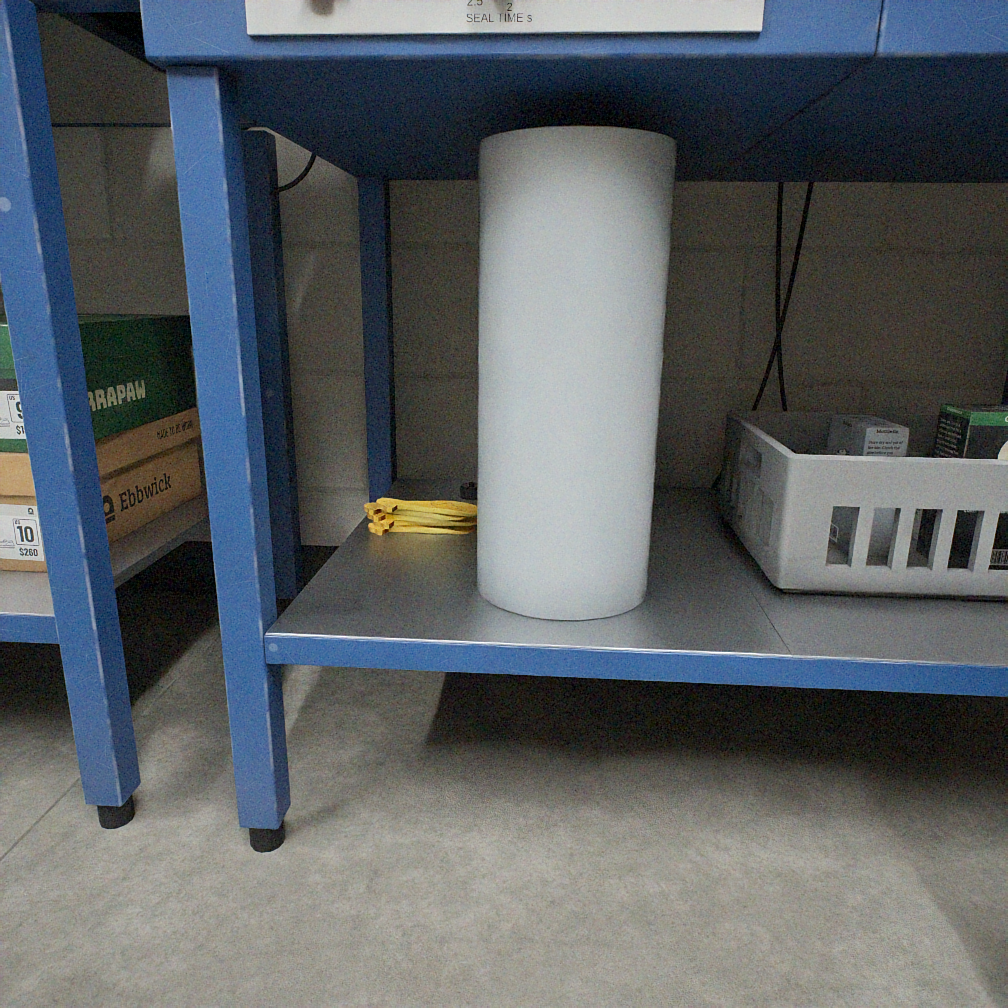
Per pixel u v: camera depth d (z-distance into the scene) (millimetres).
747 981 620
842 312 1186
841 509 889
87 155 1198
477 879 724
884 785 871
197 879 719
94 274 1248
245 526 656
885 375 1207
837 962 639
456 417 1272
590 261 632
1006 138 780
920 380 1205
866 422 864
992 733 978
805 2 514
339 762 899
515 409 683
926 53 518
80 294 1259
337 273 1221
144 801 826
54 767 882
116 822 782
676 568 862
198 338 614
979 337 1182
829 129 750
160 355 1005
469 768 891
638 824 801
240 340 616
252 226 1128
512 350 672
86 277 1250
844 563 848
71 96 912
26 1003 593
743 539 915
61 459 672
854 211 1145
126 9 621
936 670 651
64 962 629
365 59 544
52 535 693
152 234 1224
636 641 681
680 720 997
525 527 706
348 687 1068
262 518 675
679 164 966
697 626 713
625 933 665
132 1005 592
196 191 584
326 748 926
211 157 576
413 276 1215
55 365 650
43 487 681
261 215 1122
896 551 762
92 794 768
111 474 913
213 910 683
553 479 685
